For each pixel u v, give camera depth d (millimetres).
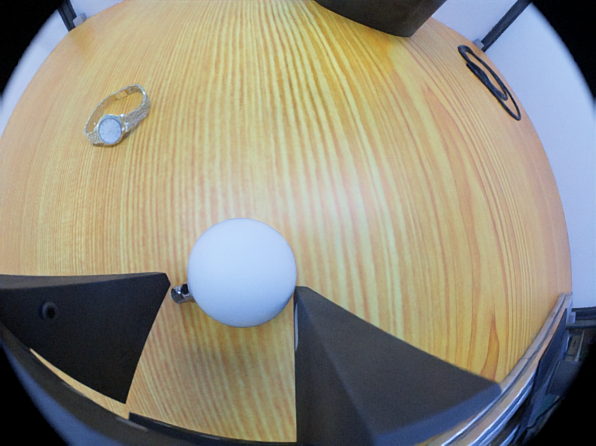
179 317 107
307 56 175
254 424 96
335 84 169
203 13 179
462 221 159
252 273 72
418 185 157
